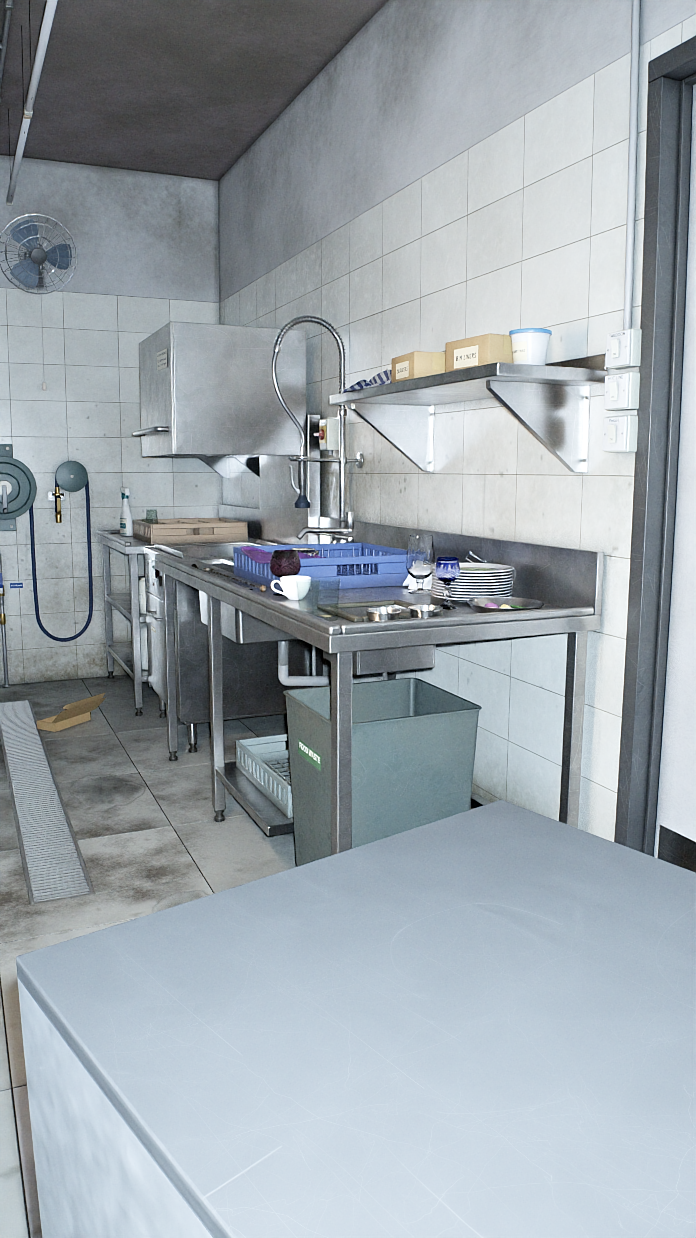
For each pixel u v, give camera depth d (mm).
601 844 849
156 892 2542
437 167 2846
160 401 3748
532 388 2185
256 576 2839
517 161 2448
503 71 2475
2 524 4867
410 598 2517
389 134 3130
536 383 2188
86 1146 561
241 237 4747
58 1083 594
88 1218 577
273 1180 437
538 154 2359
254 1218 413
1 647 4968
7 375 4774
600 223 2156
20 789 3360
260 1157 452
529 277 2437
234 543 4453
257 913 714
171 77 3700
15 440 4840
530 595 2482
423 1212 417
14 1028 1894
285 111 4047
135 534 4722
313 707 2424
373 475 3428
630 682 2158
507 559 2575
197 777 3514
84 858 2761
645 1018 572
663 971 627
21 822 3050
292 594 2452
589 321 2221
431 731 2175
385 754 2133
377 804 2150
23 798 3267
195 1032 558
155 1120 478
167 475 5216
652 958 645
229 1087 506
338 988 609
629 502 2133
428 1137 467
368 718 2497
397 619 2020
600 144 2133
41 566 4995
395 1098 498
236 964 638
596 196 2161
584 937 676
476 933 683
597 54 2115
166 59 3530
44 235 4448
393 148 3110
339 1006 588
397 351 3182
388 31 3085
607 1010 581
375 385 2720
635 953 652
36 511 4941
